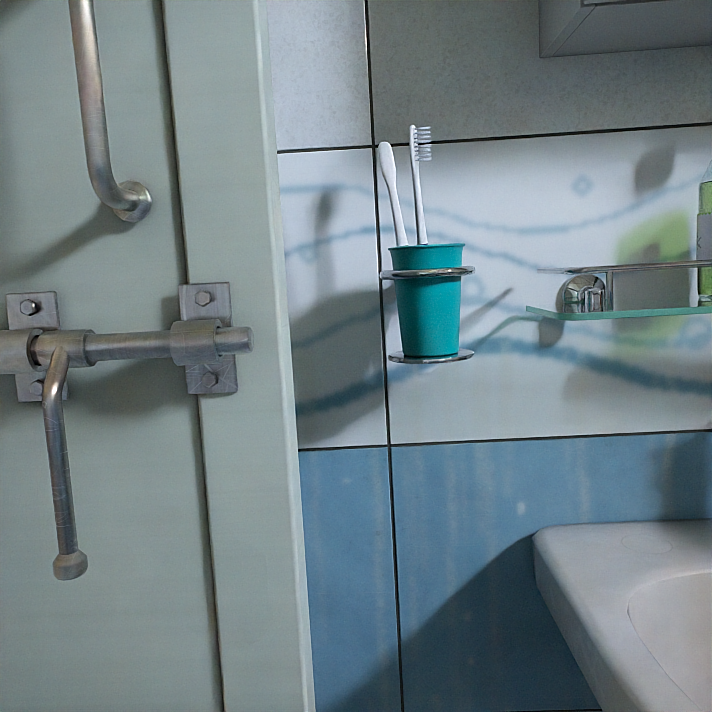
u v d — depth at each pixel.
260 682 0.379
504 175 0.636
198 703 0.387
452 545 0.684
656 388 0.659
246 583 0.372
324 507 0.682
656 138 0.629
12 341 0.331
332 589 0.693
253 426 0.360
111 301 0.360
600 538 0.635
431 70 0.625
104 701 0.391
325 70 0.627
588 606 0.514
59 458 0.320
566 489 0.674
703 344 0.653
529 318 0.653
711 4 0.514
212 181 0.344
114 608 0.383
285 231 0.647
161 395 0.365
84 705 0.392
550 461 0.671
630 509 0.675
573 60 0.622
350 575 0.690
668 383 0.658
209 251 0.349
